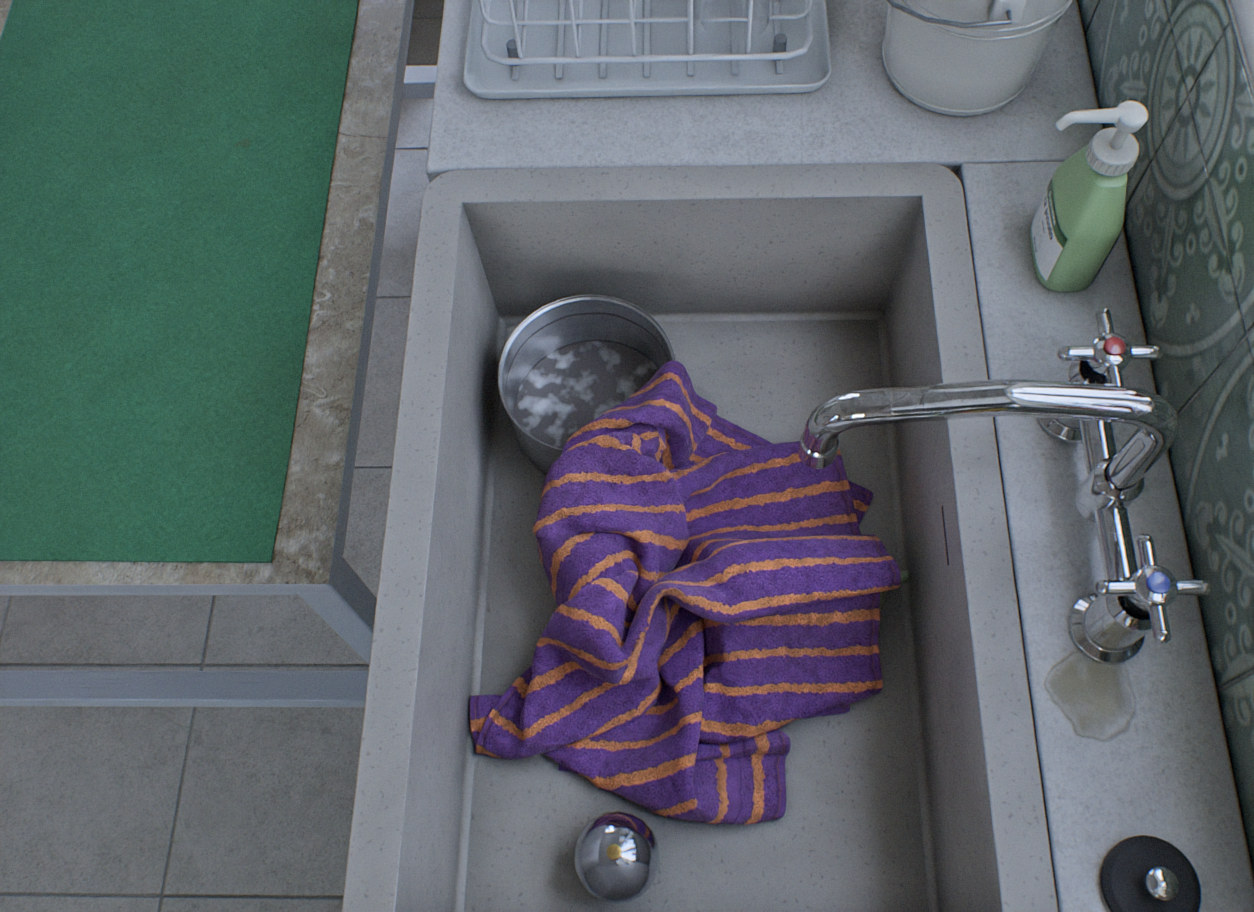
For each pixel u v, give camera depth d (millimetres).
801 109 1010
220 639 1767
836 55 1035
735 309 1120
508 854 924
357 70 1279
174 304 1153
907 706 960
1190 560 828
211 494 1063
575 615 901
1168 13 863
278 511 1052
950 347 899
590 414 1083
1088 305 914
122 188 1218
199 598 1796
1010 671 790
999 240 944
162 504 1060
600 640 885
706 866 914
